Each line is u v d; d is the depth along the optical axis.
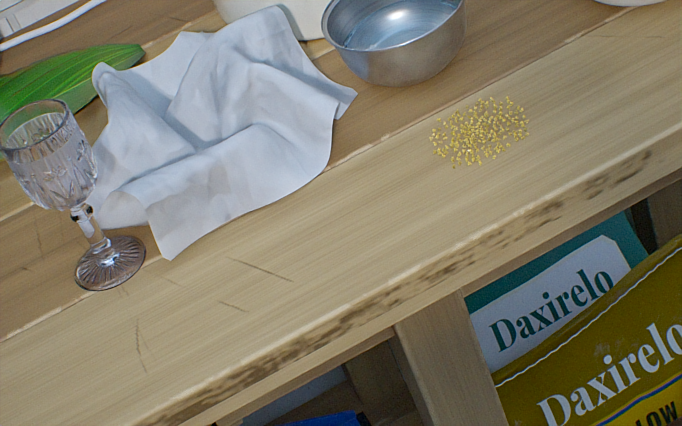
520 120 1.079
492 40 1.167
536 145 1.051
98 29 1.385
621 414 1.597
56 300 1.091
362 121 1.140
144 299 1.059
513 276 1.702
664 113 1.033
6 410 1.015
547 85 1.100
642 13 1.131
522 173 1.033
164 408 0.971
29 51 1.395
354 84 1.182
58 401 1.005
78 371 1.022
